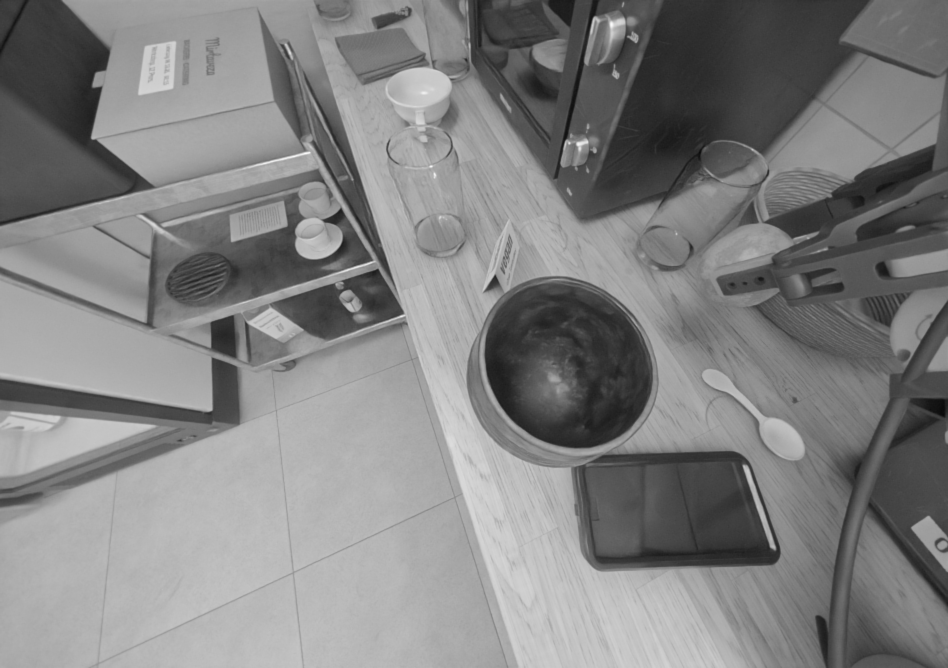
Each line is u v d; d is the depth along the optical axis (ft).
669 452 0.970
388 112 1.710
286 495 3.519
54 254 2.486
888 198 0.466
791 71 1.034
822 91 1.211
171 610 3.079
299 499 3.503
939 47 0.369
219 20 1.986
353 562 3.259
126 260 3.079
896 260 0.400
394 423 3.867
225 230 3.069
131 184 1.744
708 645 0.777
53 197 1.631
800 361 1.104
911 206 0.444
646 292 1.223
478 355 0.537
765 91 1.069
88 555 3.264
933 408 0.543
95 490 3.523
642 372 0.603
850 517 0.516
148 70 1.729
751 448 0.977
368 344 4.320
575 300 0.687
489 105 1.746
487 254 1.296
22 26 1.458
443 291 1.216
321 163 1.929
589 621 0.794
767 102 1.124
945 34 0.361
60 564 3.230
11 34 1.397
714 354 1.113
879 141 1.120
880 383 1.072
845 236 0.492
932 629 0.794
